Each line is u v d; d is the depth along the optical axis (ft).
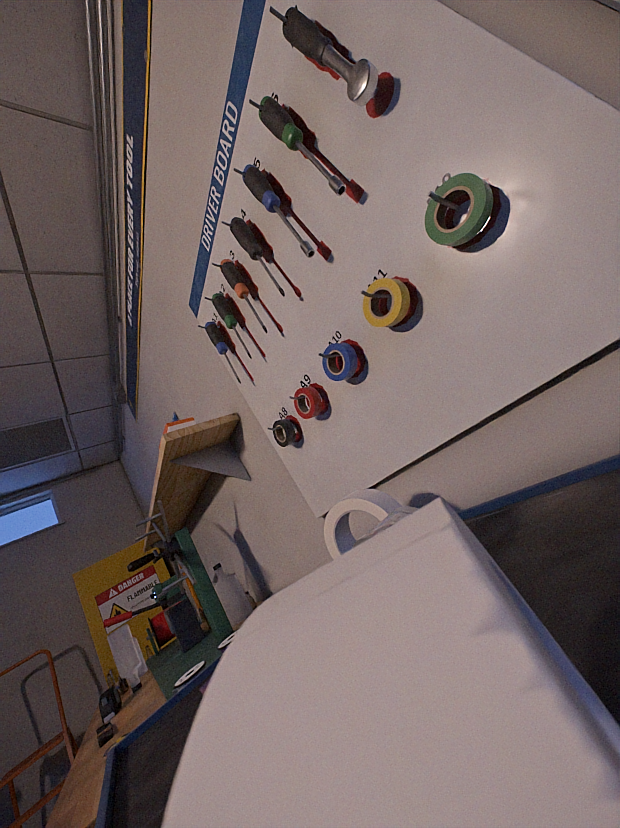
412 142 1.149
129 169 3.252
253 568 3.757
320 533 2.432
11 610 7.582
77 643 7.761
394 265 1.329
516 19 0.907
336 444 1.922
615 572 0.563
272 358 2.188
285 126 1.404
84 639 7.854
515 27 0.913
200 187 2.396
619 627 0.461
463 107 1.009
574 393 1.036
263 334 2.192
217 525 4.377
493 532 1.042
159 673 3.231
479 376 1.192
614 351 0.938
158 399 4.929
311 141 1.473
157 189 2.962
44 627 7.666
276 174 1.696
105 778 1.015
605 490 0.853
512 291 1.042
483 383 1.188
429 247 1.203
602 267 0.872
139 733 1.305
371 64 1.066
